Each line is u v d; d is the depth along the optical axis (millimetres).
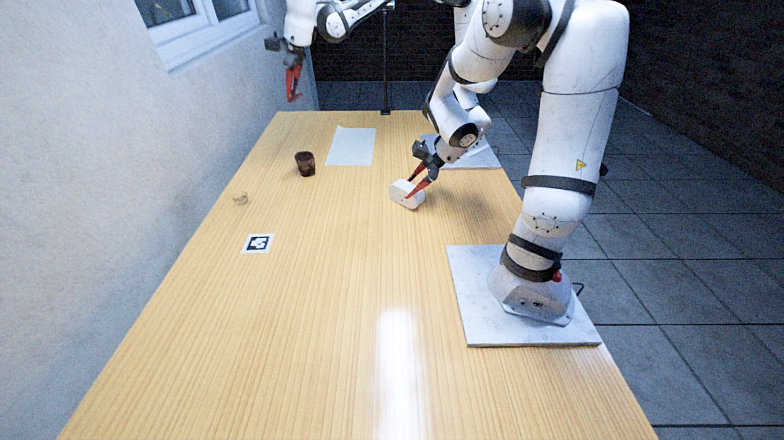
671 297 1662
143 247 915
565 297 706
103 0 786
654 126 3347
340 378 653
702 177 2567
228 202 1128
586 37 404
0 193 575
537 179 517
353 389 636
